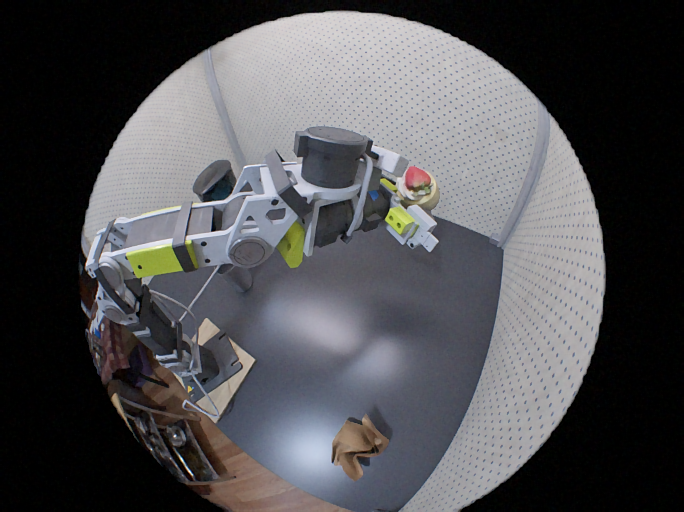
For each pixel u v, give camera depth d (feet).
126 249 0.454
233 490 2.556
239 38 0.929
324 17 0.681
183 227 0.576
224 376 1.495
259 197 0.555
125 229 0.532
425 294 1.781
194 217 0.638
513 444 0.451
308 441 1.248
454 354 1.471
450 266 1.894
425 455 1.077
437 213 2.215
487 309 1.614
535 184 1.166
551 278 0.792
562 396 0.318
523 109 0.764
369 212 0.870
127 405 3.464
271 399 1.448
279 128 2.246
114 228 0.486
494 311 1.591
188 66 1.023
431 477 0.921
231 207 0.688
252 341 1.729
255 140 2.586
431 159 1.743
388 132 1.735
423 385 1.388
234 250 0.640
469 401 1.244
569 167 0.516
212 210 0.683
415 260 1.975
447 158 1.640
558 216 0.773
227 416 1.366
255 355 1.658
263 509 2.255
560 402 0.307
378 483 0.996
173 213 0.623
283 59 1.333
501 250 1.912
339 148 0.549
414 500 0.787
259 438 1.265
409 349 1.555
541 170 1.026
